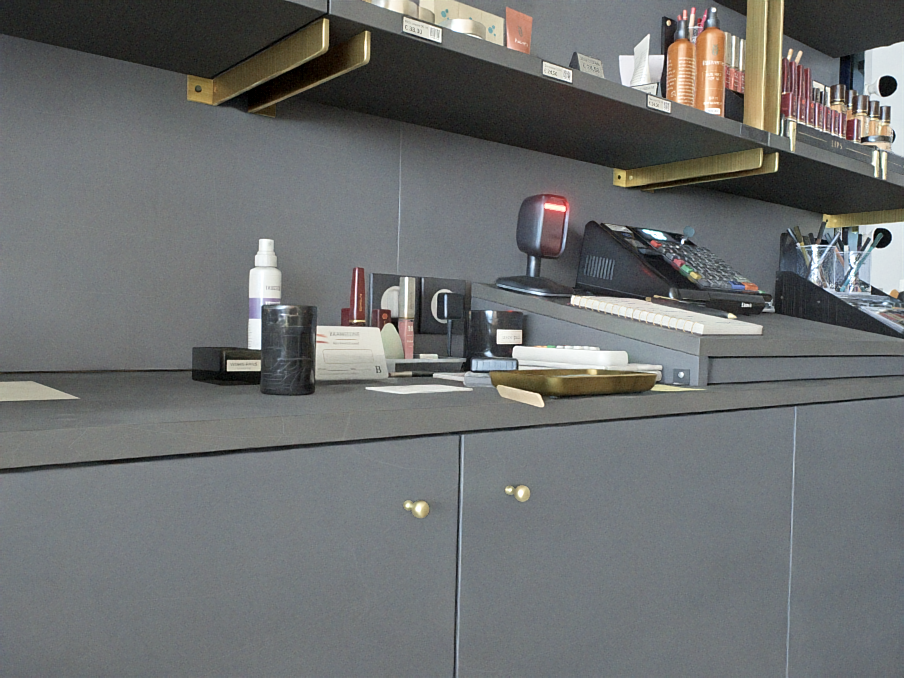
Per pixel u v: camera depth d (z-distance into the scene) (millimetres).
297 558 544
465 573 638
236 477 514
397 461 593
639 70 1214
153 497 481
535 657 691
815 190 1604
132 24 789
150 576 482
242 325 1002
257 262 925
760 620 920
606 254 1273
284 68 821
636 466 770
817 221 1901
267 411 554
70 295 876
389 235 1136
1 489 430
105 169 894
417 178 1164
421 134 1166
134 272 917
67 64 867
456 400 671
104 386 717
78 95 875
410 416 597
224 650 513
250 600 523
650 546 787
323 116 1064
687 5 1557
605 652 749
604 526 743
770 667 937
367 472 577
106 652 467
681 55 1233
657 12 1499
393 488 592
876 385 1085
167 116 936
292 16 758
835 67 1933
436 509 618
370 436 575
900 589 1159
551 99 1012
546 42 1320
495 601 659
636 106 1033
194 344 964
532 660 689
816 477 993
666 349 946
